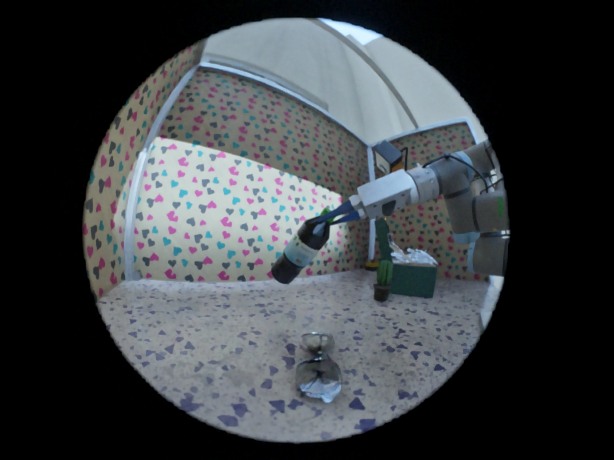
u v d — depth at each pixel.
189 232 0.458
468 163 0.133
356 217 0.296
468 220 0.148
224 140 0.514
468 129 0.404
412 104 1.194
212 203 0.504
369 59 0.357
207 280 0.488
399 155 0.205
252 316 0.314
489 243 0.153
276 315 0.334
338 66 1.250
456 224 0.176
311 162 0.761
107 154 0.136
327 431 0.057
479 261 0.179
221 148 0.510
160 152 0.375
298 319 0.322
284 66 0.779
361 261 1.013
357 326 0.286
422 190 0.188
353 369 0.157
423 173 0.184
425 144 0.714
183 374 0.104
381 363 0.158
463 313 0.217
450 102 0.738
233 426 0.053
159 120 0.328
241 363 0.161
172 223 0.422
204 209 0.488
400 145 0.882
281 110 0.656
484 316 0.134
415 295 0.425
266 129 0.615
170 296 0.309
